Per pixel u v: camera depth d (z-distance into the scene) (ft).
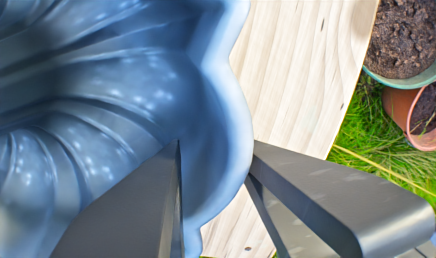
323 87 0.568
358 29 0.522
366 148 3.308
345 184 0.200
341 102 0.581
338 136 3.227
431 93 2.801
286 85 0.564
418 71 2.421
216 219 0.703
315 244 0.250
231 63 0.545
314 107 0.584
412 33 2.241
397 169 3.433
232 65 0.546
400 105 2.788
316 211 0.182
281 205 0.287
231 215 0.698
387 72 2.414
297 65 0.549
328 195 0.188
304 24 0.518
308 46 0.535
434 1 2.106
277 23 0.517
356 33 0.526
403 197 0.165
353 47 0.537
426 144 2.829
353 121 3.267
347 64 0.550
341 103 0.582
